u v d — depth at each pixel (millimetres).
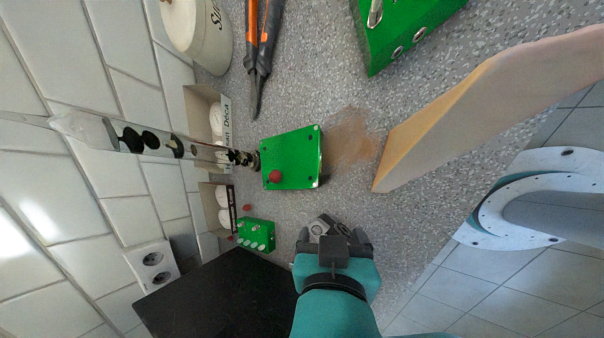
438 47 145
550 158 561
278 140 218
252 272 341
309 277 136
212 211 420
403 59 159
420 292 1016
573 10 109
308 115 228
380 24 138
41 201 201
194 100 293
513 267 744
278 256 386
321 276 126
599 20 106
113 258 286
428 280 964
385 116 183
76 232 236
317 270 139
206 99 311
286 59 216
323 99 210
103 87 217
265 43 205
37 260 212
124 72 230
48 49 175
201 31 208
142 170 285
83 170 225
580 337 712
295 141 205
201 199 380
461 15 133
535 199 520
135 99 248
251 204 368
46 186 201
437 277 931
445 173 174
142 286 322
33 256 209
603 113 503
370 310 104
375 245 246
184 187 365
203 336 205
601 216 369
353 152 214
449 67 146
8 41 157
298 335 96
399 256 233
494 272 787
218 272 326
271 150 229
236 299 268
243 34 235
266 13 190
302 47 201
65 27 180
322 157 219
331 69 194
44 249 216
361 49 171
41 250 213
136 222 300
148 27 238
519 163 600
